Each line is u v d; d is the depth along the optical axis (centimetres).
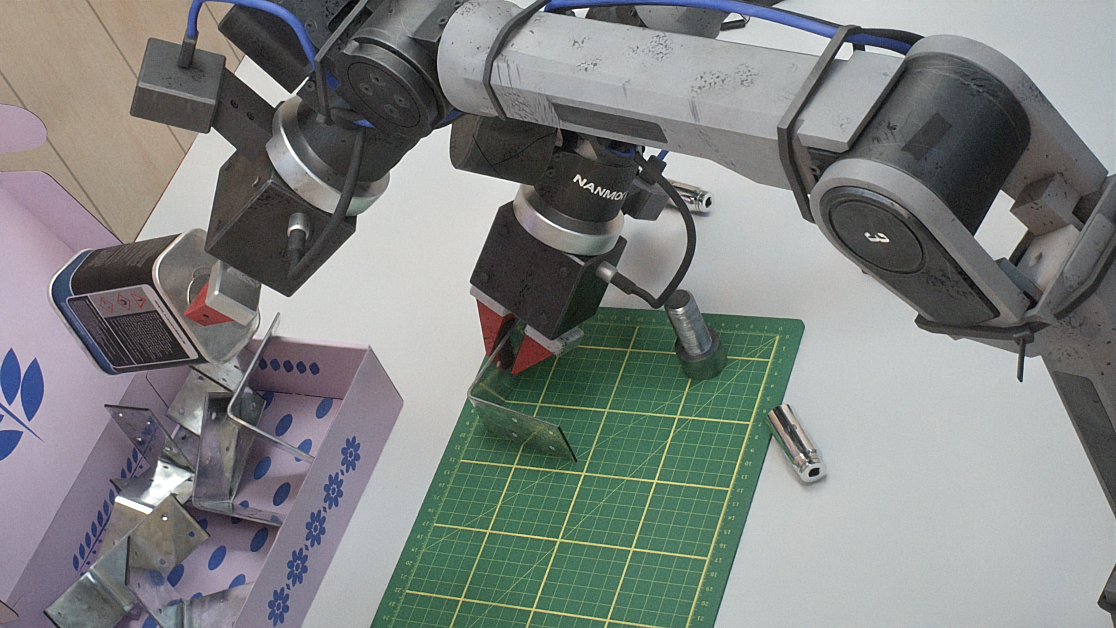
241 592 129.3
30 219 134.3
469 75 90.4
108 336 114.6
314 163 102.4
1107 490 83.7
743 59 82.3
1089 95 134.8
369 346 132.6
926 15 145.8
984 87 76.6
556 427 125.0
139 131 159.3
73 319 115.5
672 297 125.6
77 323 115.6
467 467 130.3
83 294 113.5
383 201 152.0
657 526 121.8
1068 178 78.9
